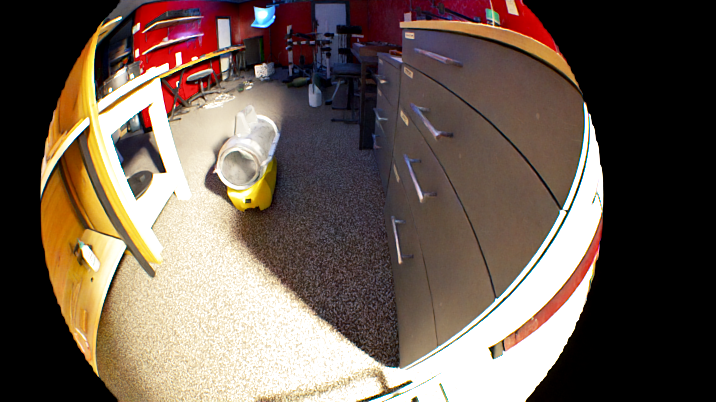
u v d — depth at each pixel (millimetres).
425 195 457
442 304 373
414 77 535
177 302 751
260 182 1049
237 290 824
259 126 1131
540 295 233
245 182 1003
